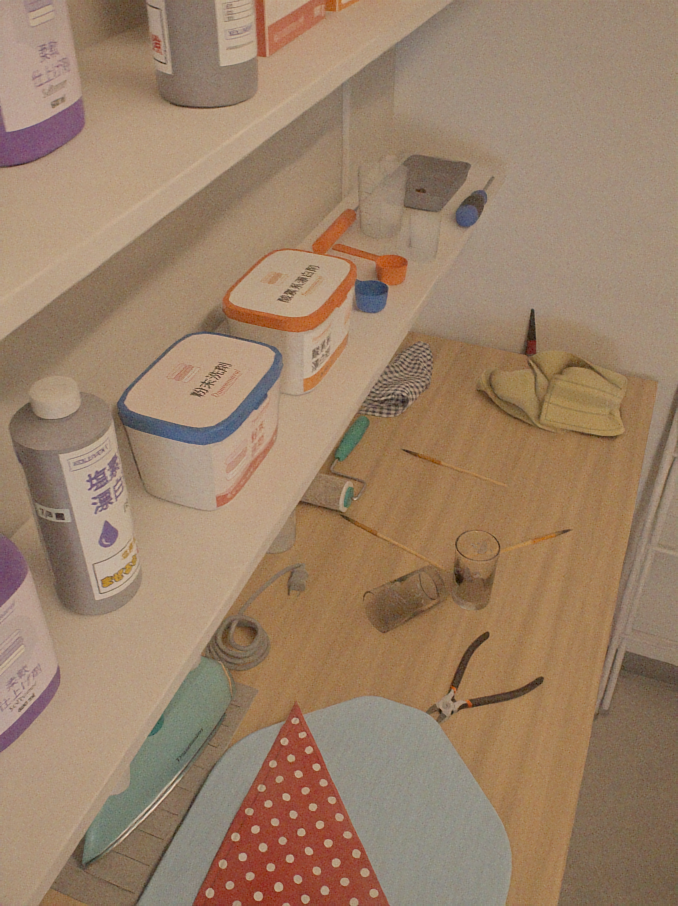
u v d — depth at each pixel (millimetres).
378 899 865
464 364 1684
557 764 1018
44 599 727
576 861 1785
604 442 1494
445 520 1341
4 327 397
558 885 909
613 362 1675
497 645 1153
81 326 831
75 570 676
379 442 1493
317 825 925
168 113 593
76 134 553
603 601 1214
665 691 2109
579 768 1014
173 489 804
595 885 1747
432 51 1466
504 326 1718
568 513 1354
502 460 1455
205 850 907
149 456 785
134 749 629
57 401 603
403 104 1537
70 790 593
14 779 599
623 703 2082
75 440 609
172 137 556
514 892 903
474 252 1650
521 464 1447
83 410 629
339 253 1231
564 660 1134
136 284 903
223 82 590
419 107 1529
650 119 1402
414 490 1396
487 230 1615
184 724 982
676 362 1627
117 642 692
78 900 894
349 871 887
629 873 1766
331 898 864
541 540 1304
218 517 805
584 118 1439
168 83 596
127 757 621
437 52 1464
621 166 1461
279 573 1229
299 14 745
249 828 922
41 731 629
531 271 1629
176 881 882
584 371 1505
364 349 1033
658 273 1543
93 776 601
